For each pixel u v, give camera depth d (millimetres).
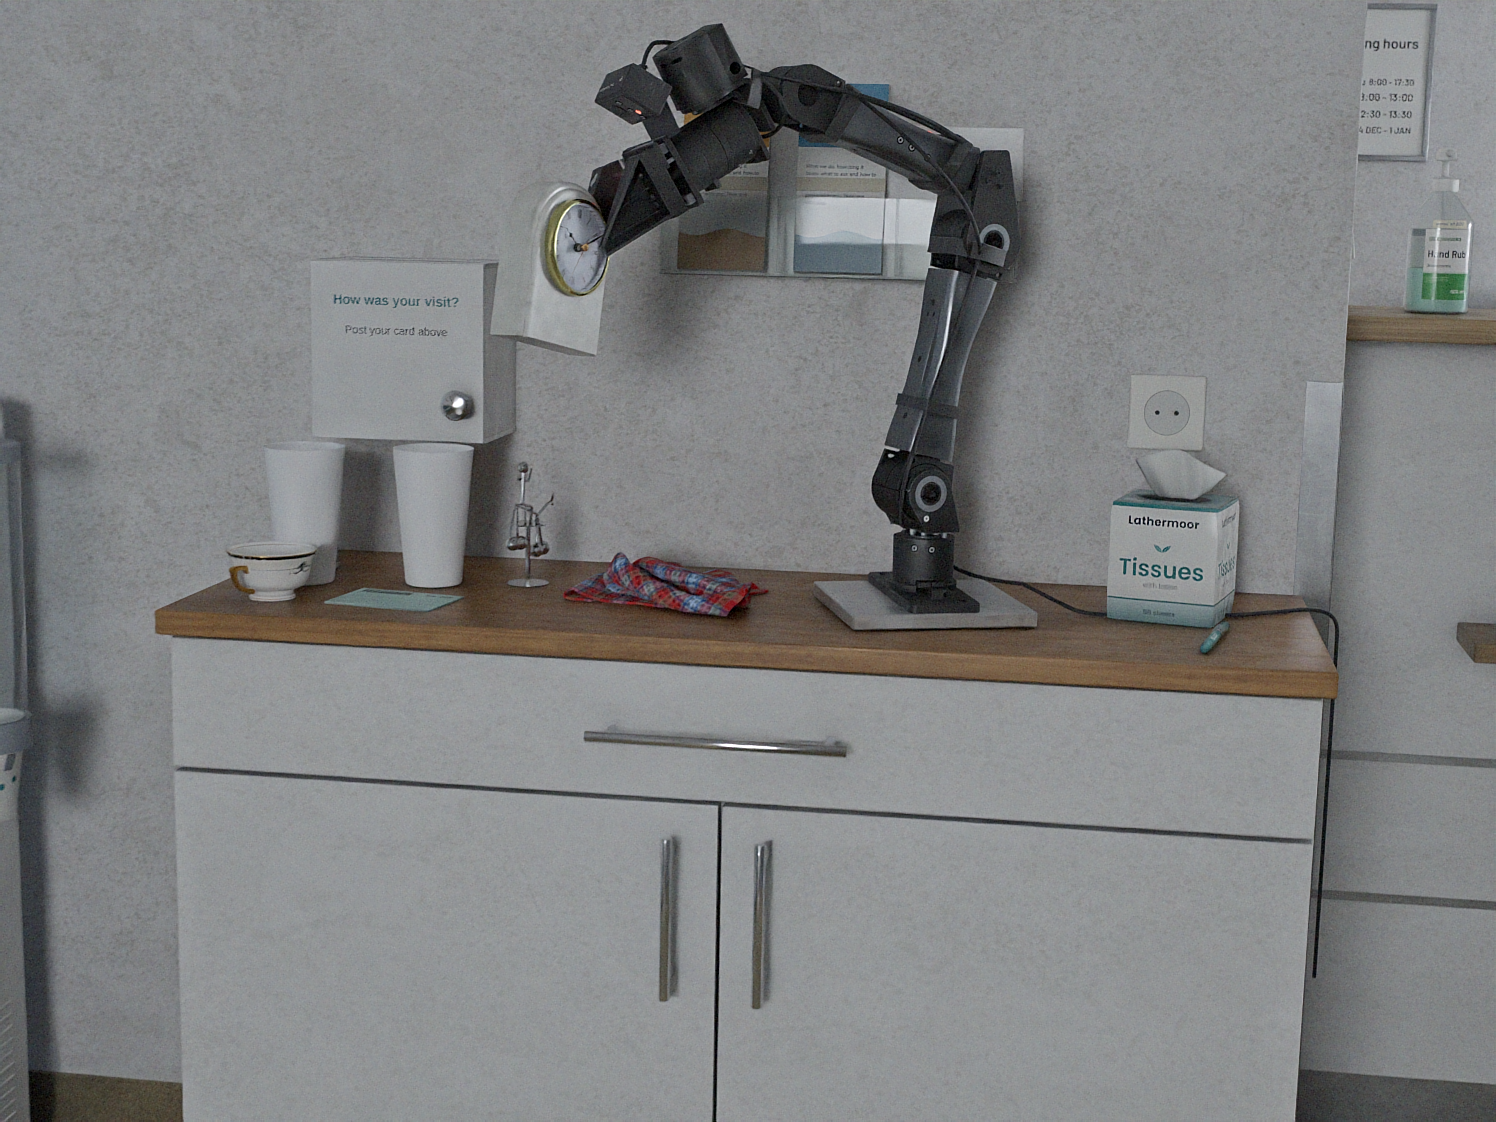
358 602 2283
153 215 2596
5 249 2633
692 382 2523
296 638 2212
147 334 2621
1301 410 2417
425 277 2412
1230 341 2418
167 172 2584
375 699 2222
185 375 2622
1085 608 2343
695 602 2255
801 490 2523
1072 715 2108
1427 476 2766
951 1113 2194
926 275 2273
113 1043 2783
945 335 2233
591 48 2480
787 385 2506
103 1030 2783
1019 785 2128
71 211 2612
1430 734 2818
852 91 2087
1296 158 2375
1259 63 2365
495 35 2495
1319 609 2353
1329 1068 2910
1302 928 2106
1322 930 2882
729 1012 2215
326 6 2521
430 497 2352
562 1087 2258
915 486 2231
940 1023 2180
